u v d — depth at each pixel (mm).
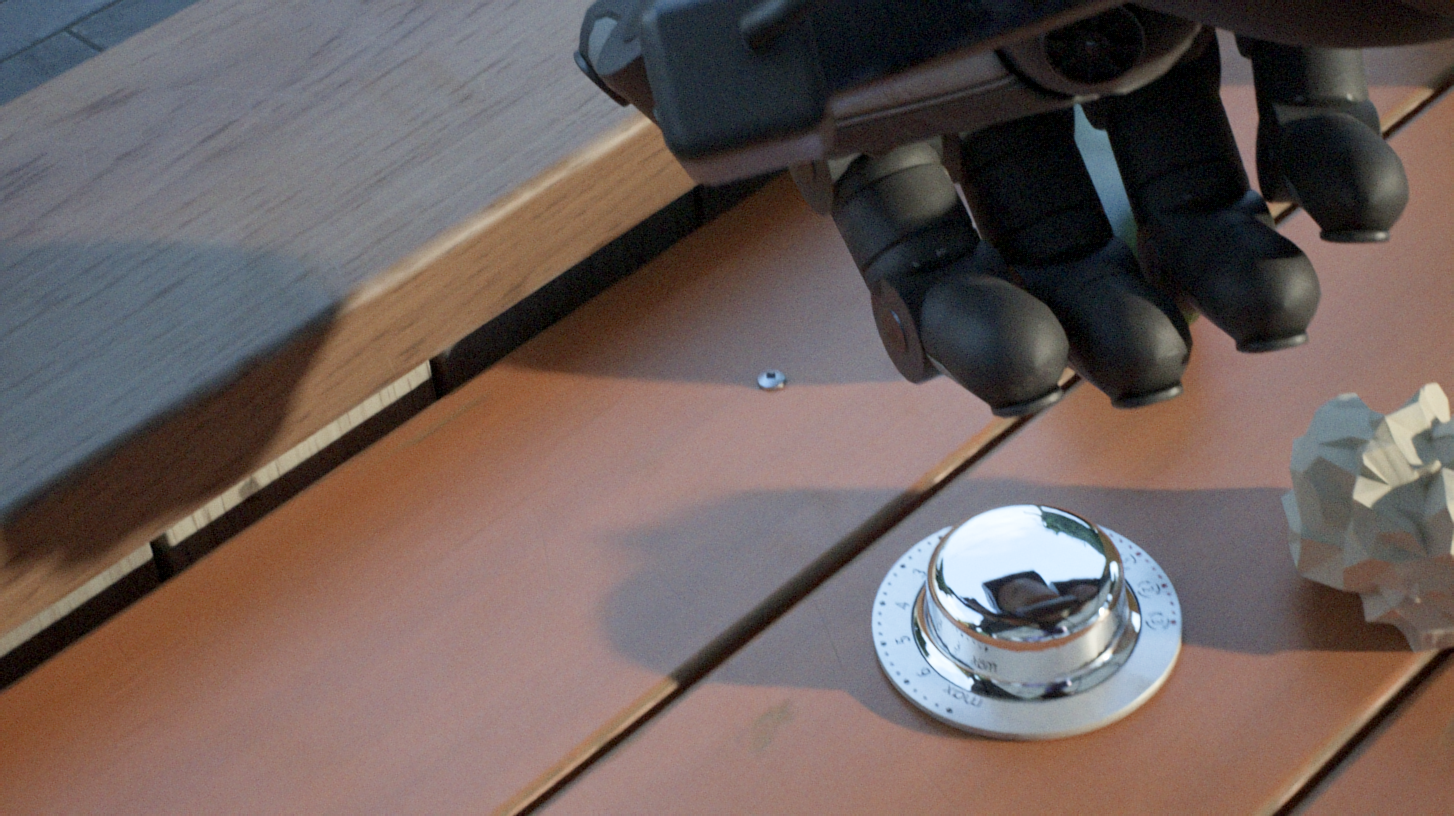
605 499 661
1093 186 571
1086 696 590
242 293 659
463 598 638
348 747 602
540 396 695
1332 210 519
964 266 550
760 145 268
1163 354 530
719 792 582
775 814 575
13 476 611
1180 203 556
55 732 615
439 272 672
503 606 634
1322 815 561
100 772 603
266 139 713
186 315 654
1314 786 575
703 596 631
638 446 676
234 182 698
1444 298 693
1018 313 524
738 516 652
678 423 682
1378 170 516
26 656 651
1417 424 590
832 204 561
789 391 688
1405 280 701
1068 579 592
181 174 703
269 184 696
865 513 648
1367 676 591
